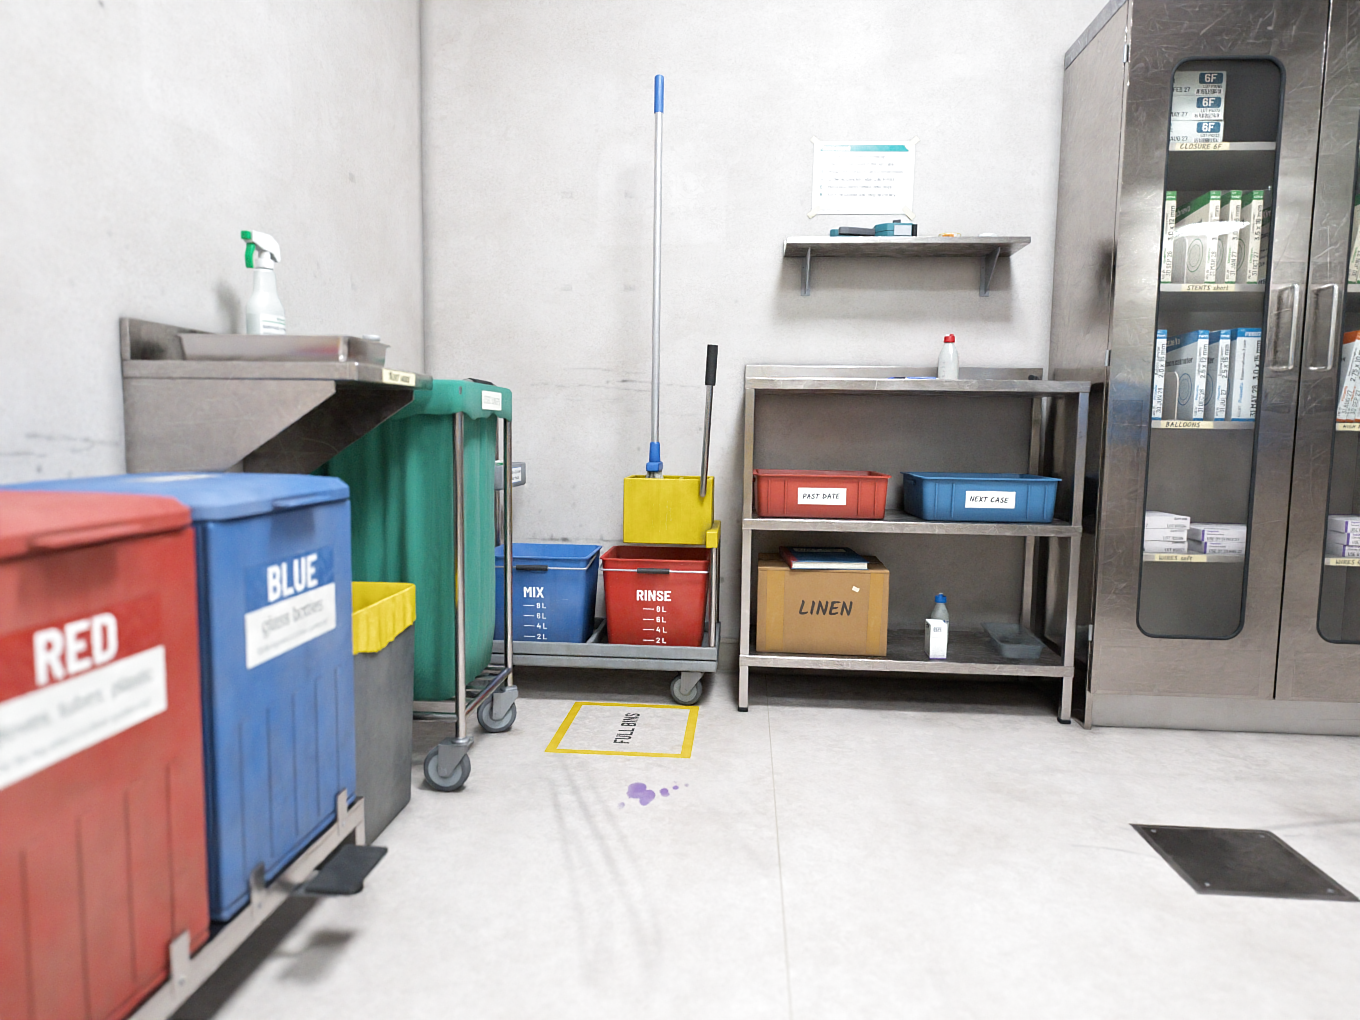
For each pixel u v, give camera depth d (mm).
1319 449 2194
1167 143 2155
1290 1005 1208
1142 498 2238
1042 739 2247
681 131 2691
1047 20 2582
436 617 1872
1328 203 2140
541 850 1619
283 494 1194
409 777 1804
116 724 889
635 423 2785
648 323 2753
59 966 822
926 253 2615
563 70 2701
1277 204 2149
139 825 924
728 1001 1199
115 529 852
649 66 2681
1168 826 1752
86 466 1383
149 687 937
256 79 1832
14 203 1238
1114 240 2208
